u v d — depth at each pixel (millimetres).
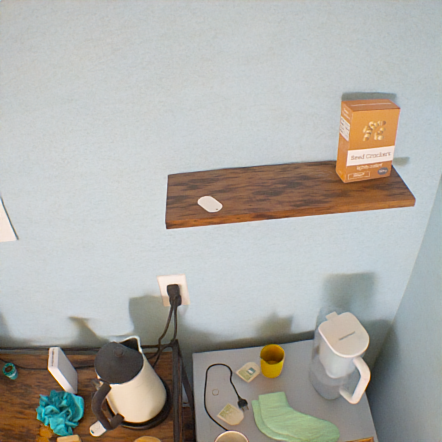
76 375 1065
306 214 698
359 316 1165
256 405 1000
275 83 692
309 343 1145
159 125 731
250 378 1065
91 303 1038
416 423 987
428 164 823
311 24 619
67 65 633
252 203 709
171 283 997
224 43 637
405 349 1102
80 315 1069
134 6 579
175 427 904
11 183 778
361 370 825
